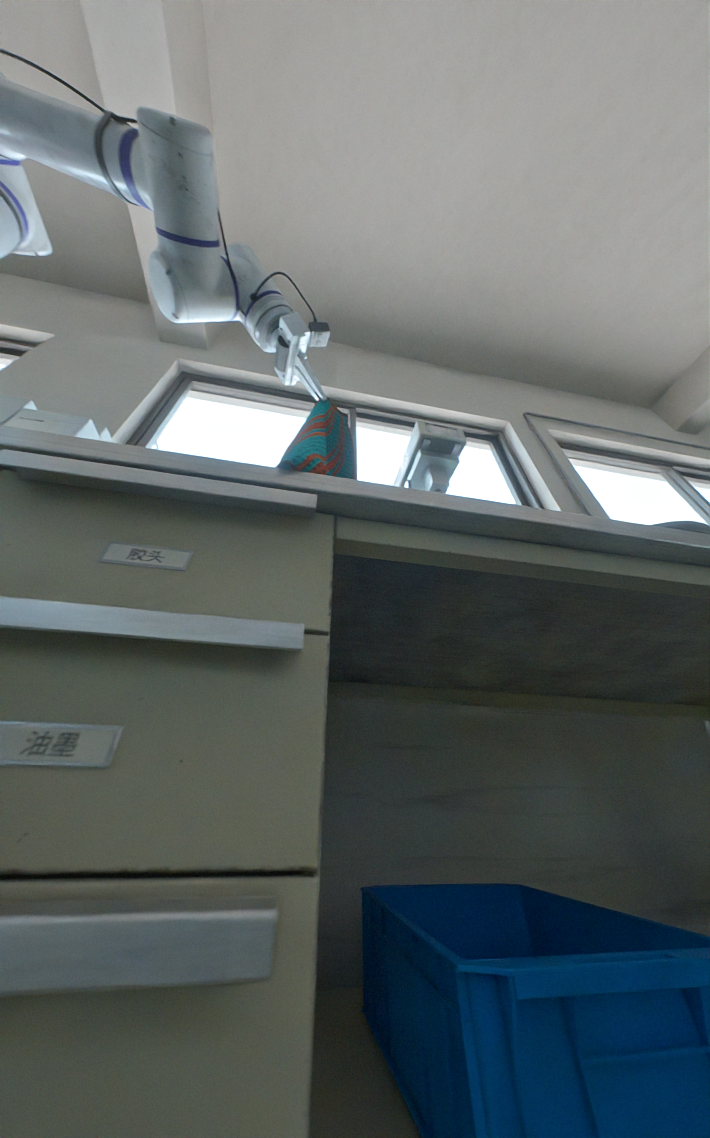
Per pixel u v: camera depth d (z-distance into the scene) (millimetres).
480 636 677
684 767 1008
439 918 556
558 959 285
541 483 1930
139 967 146
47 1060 147
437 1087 294
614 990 268
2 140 604
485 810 843
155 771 217
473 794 860
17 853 184
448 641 697
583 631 655
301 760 236
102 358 1871
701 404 2670
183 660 264
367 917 528
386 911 460
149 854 193
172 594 297
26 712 224
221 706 248
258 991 170
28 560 292
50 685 237
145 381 1804
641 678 869
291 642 253
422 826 798
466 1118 252
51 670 243
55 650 251
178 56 1406
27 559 293
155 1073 150
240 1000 167
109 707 235
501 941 553
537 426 2377
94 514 336
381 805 810
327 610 316
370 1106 337
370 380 2347
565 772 936
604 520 445
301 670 276
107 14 1266
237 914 162
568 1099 246
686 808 935
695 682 891
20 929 147
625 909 771
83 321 2109
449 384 2568
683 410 2797
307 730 249
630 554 463
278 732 244
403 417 2285
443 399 2372
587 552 452
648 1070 261
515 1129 233
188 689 251
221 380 2115
